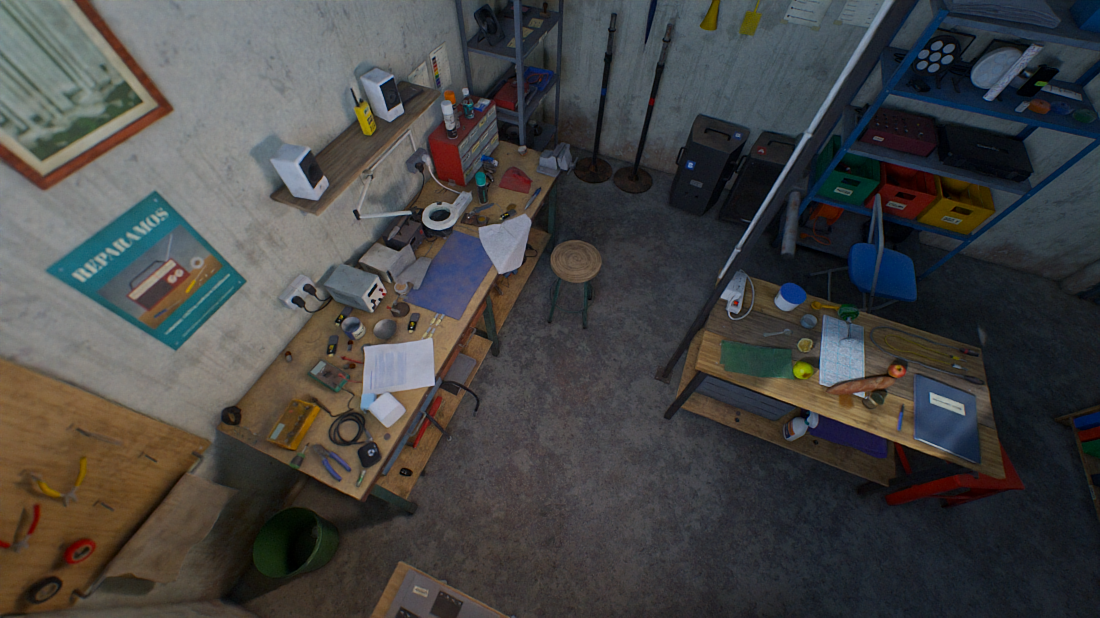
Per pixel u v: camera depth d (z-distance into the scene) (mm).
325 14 1416
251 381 1643
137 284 1156
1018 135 2501
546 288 2944
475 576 2003
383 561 2027
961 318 2896
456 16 2082
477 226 2143
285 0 1277
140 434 1287
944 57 2103
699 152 2947
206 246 1299
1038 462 2369
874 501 2233
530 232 2940
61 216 966
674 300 2916
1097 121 2040
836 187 2700
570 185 3538
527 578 2004
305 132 1497
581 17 2941
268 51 1280
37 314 984
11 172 871
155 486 1391
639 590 1990
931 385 1769
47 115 888
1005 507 2234
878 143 2461
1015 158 2325
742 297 1968
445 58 2108
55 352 1039
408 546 2064
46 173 916
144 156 1076
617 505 2190
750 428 2188
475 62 2383
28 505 1078
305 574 1990
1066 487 2298
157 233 1160
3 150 841
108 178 1023
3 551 1061
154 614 1493
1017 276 3116
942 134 2473
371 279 1780
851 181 2818
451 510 2157
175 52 1064
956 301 2975
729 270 1678
